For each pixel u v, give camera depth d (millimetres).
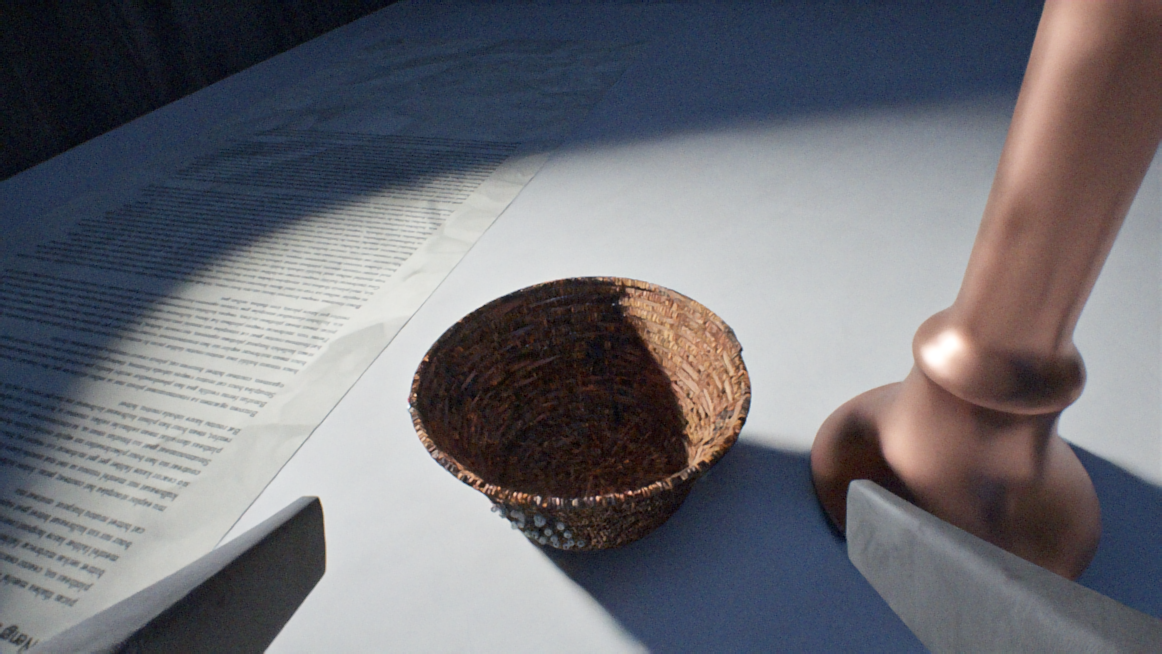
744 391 171
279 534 93
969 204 325
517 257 312
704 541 184
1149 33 107
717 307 271
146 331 282
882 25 596
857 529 105
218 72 587
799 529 185
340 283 303
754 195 346
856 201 335
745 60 534
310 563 103
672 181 365
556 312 215
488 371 206
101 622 65
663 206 343
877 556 98
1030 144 127
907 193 338
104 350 273
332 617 173
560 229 330
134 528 199
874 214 323
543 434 218
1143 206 314
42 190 417
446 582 179
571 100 481
